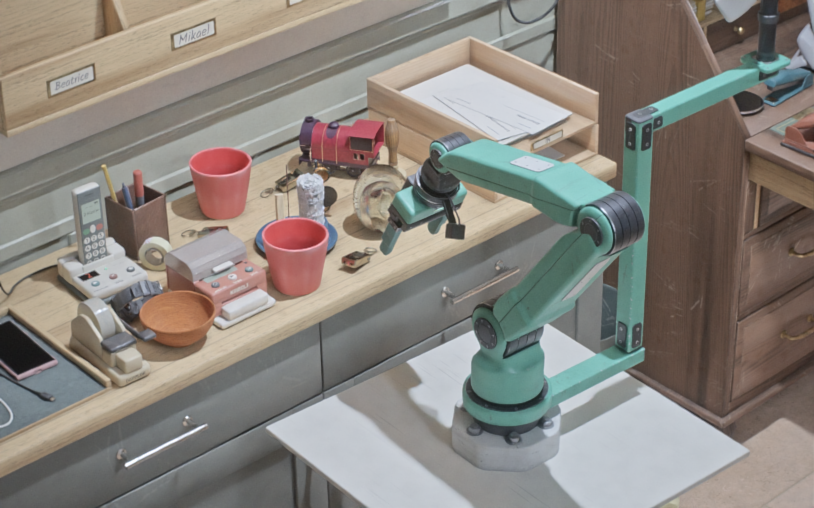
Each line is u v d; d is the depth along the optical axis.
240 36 3.432
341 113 3.786
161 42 3.317
